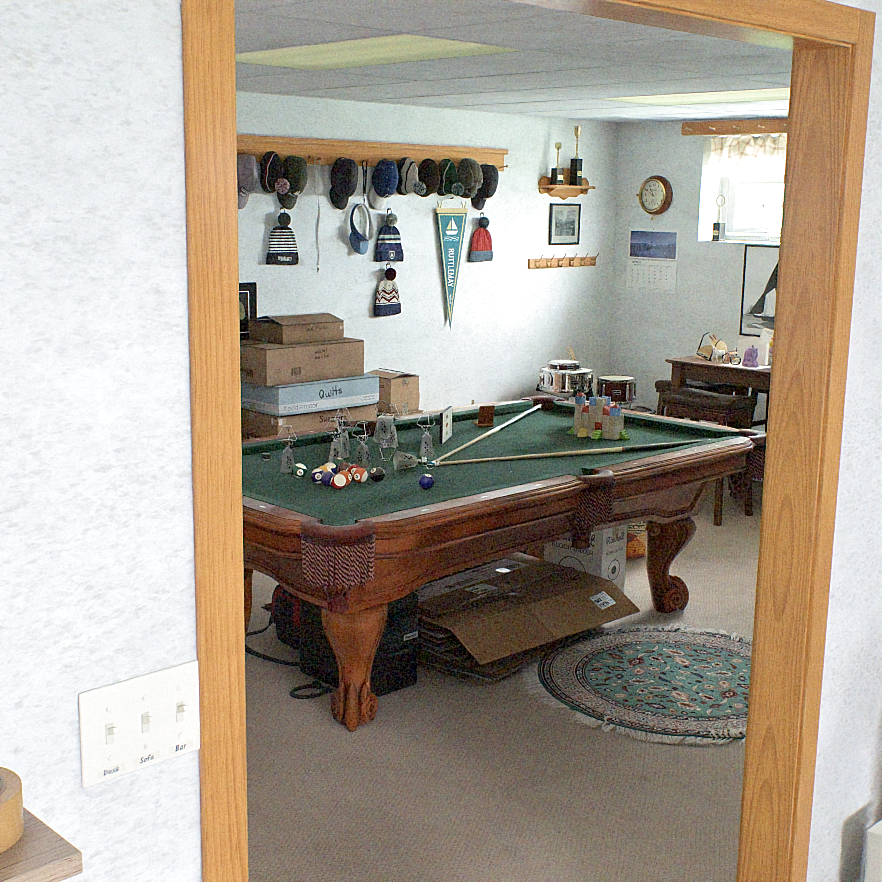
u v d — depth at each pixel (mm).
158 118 1344
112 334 1345
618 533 5505
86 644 1381
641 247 8605
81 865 1161
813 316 2433
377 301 7295
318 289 7008
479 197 7727
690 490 5376
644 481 4793
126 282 1348
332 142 6854
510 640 4785
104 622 1393
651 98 6489
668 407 7207
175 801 1498
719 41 4114
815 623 2534
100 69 1290
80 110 1281
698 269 8296
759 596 2602
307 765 4004
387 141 7194
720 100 6547
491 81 5669
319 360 6521
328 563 3850
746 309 8057
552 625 4951
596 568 5463
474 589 5128
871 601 2726
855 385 2526
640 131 8494
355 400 6672
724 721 4372
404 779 3919
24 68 1234
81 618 1372
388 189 7100
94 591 1378
